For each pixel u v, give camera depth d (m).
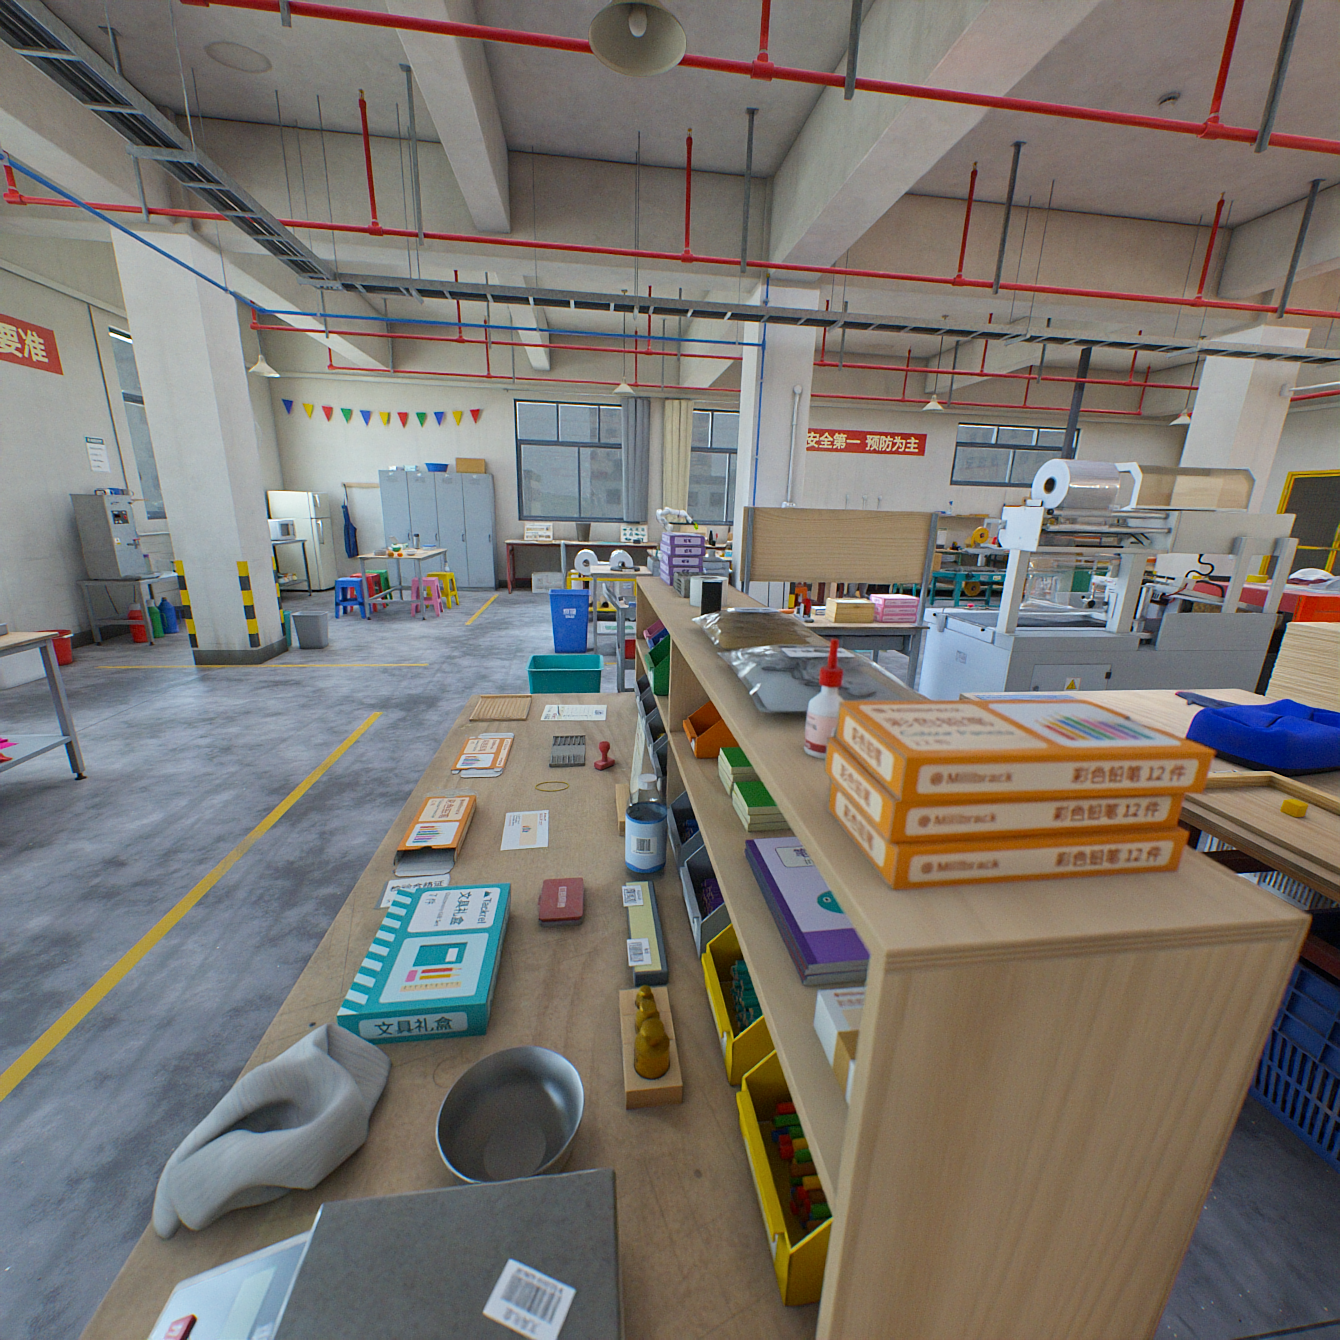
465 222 4.491
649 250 4.704
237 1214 0.529
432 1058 0.683
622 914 0.932
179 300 4.324
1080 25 3.147
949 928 0.323
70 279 5.415
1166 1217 0.402
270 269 5.464
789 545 3.351
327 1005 0.750
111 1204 1.211
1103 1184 0.383
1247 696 2.314
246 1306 0.414
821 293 5.139
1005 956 0.318
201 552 4.791
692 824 1.109
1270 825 1.297
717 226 4.722
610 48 1.881
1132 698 2.244
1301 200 4.753
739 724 0.619
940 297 5.151
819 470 10.215
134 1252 0.501
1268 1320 1.086
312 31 3.341
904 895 0.350
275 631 5.343
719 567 5.696
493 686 4.673
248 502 4.939
